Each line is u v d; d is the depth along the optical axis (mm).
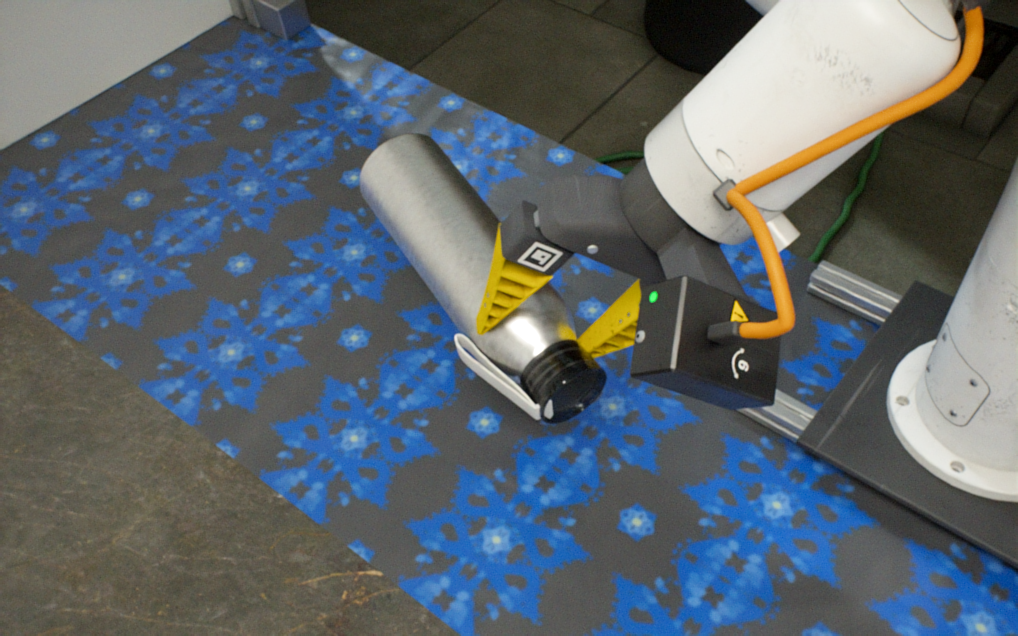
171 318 775
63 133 926
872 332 738
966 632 591
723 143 450
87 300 790
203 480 676
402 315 767
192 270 807
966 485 615
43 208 861
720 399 467
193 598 622
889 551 625
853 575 615
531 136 902
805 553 625
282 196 862
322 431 700
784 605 604
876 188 1964
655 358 442
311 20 2425
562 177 514
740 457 672
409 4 2456
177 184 876
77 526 658
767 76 430
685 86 2202
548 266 529
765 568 620
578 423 695
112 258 820
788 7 427
